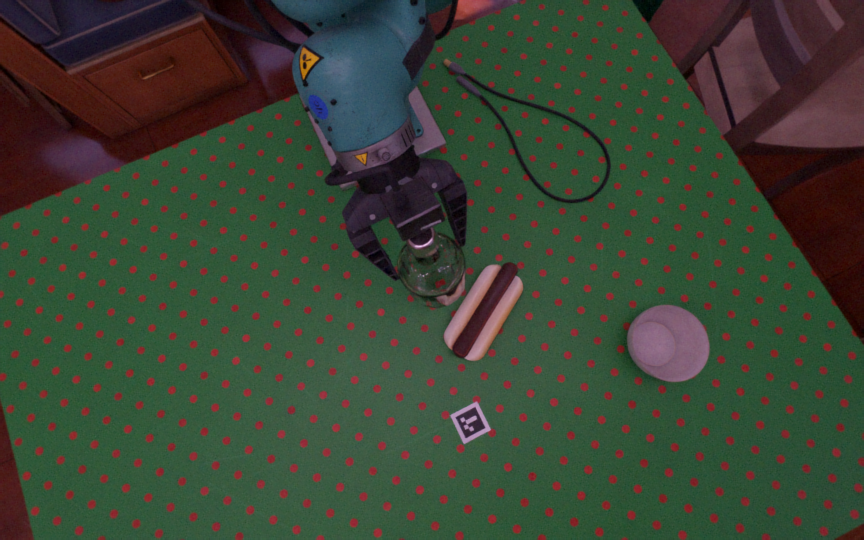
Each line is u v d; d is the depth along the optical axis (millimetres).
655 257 626
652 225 636
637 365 565
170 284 628
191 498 567
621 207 643
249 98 1712
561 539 551
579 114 676
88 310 621
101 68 1399
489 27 711
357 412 587
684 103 677
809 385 586
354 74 323
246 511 563
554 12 715
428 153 661
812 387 585
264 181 659
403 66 357
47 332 616
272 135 676
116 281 630
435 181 419
